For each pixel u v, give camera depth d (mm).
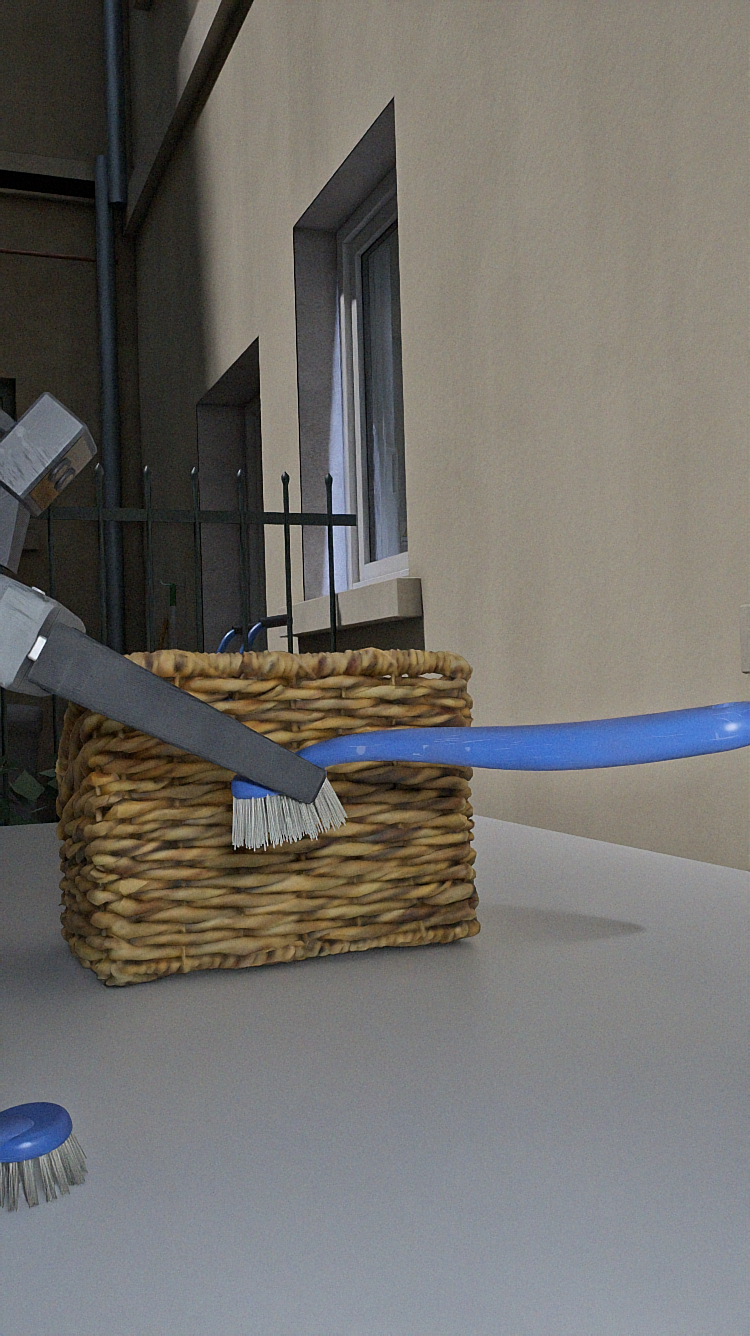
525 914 1158
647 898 1223
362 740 465
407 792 1009
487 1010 823
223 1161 573
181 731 450
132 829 914
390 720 1010
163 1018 827
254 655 955
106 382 5732
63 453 483
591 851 1569
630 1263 461
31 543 5628
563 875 1383
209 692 944
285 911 965
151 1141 601
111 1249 485
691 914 1134
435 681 1019
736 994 845
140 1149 591
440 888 1013
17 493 479
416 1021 801
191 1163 571
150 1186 546
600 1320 421
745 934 1039
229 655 951
